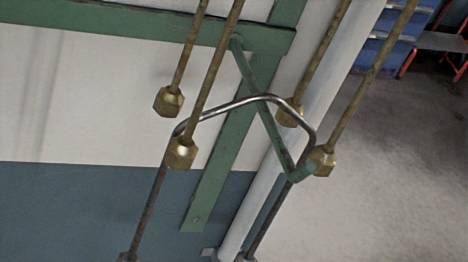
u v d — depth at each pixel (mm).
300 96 505
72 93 527
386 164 3147
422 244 2820
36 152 563
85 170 592
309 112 576
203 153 613
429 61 4024
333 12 530
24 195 597
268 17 515
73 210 627
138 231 520
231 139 601
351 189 2936
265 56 540
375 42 3499
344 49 534
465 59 3946
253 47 524
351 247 2676
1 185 581
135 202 640
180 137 434
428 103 3667
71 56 501
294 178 399
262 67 548
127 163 599
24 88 512
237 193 667
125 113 555
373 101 3509
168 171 619
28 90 514
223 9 503
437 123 3547
